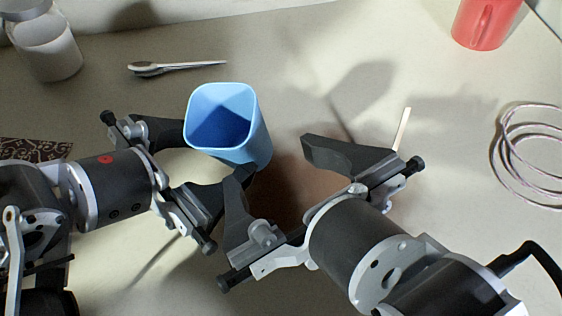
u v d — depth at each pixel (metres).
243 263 0.297
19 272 0.260
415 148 0.564
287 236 0.312
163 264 0.474
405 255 0.267
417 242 0.267
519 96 0.616
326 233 0.282
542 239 0.485
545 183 0.529
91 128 0.592
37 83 0.646
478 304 0.218
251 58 0.672
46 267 0.310
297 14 0.737
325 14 0.736
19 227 0.268
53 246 0.323
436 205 0.513
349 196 0.299
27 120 0.602
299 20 0.727
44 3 0.565
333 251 0.274
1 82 0.648
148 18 0.709
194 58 0.674
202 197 0.364
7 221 0.271
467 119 0.592
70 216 0.332
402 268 0.271
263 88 0.633
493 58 0.664
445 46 0.682
